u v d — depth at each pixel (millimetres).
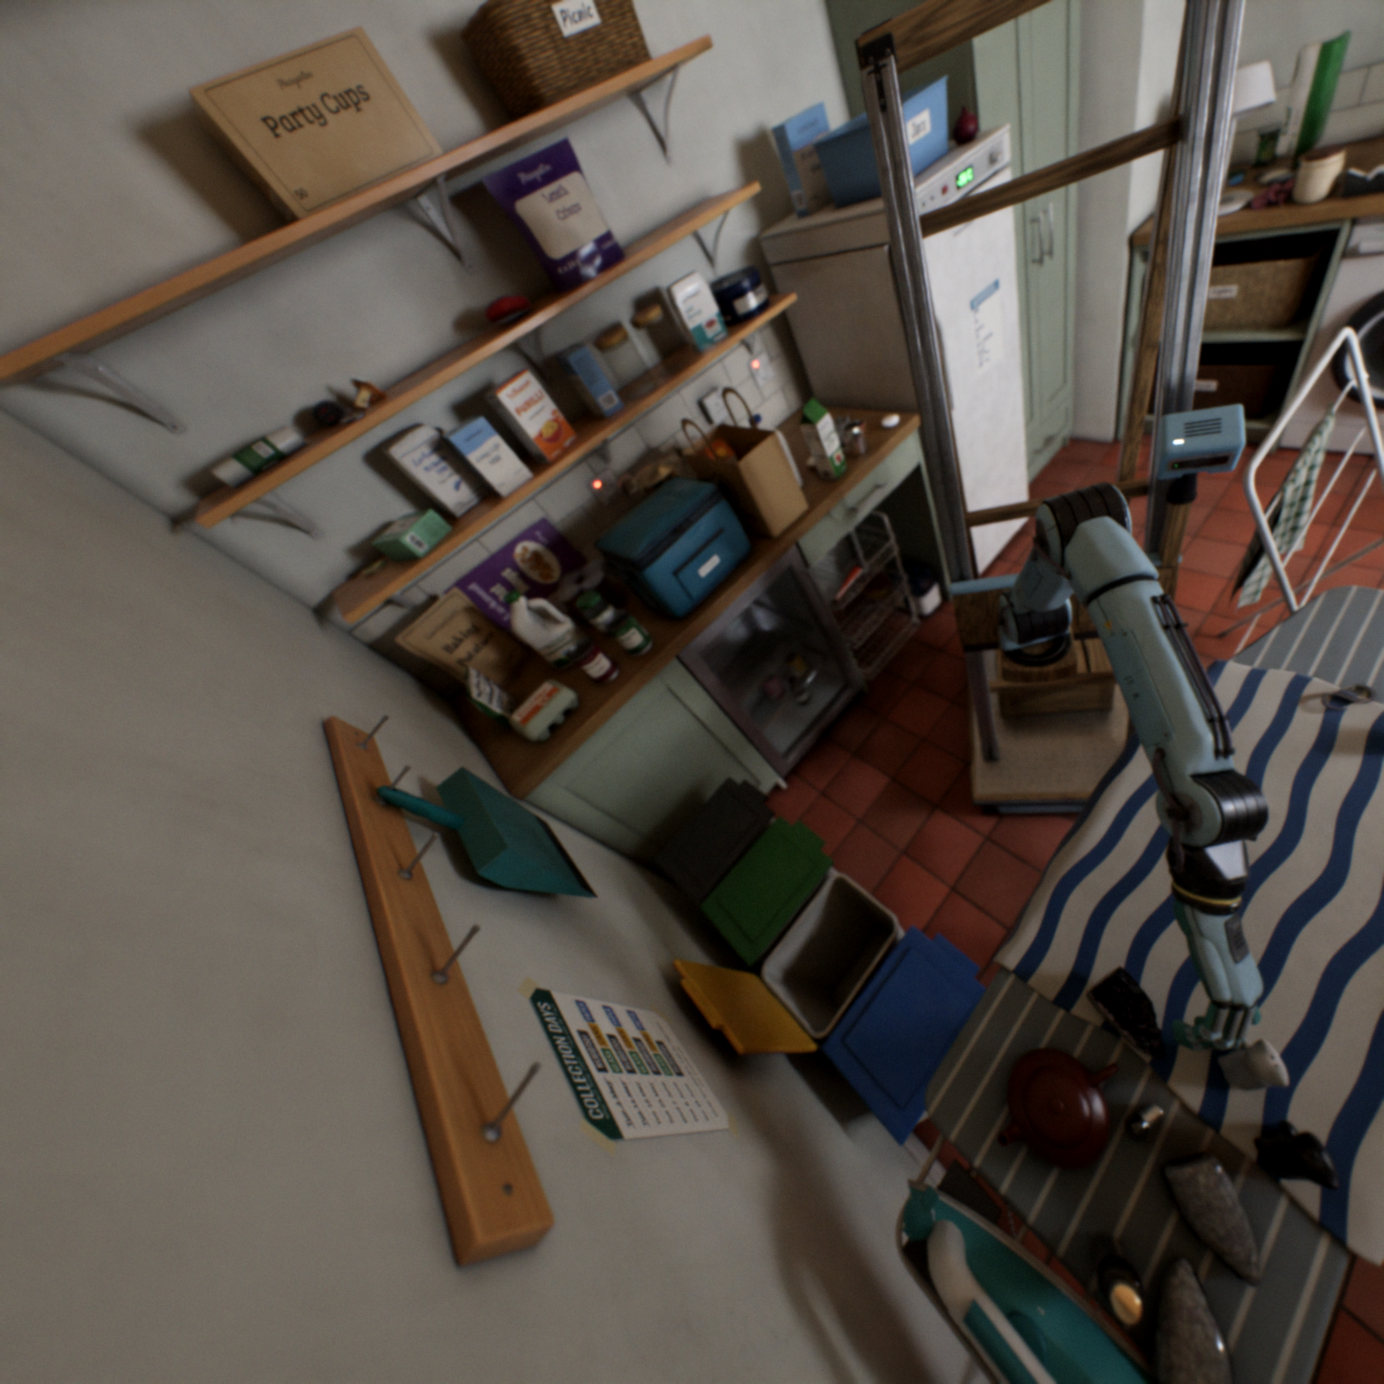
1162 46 1789
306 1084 354
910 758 1975
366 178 979
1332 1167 462
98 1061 284
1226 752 521
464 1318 310
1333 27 1810
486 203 1258
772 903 1312
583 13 1097
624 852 1580
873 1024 1084
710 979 1024
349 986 447
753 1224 582
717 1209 558
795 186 1573
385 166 988
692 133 1499
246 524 1181
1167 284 850
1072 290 2279
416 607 1453
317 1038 387
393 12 1061
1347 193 1693
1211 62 669
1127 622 576
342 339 1178
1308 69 1766
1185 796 514
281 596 1213
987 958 1496
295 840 550
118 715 511
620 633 1342
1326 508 2064
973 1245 541
